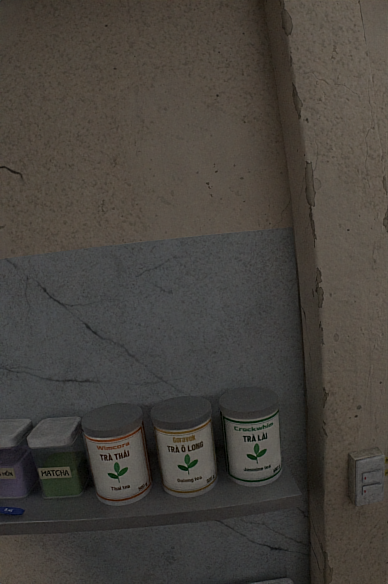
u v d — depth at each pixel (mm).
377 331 679
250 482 628
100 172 747
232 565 822
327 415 685
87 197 749
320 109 644
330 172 653
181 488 614
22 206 742
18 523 560
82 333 763
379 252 669
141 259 760
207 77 745
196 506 585
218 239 766
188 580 819
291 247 776
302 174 672
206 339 779
